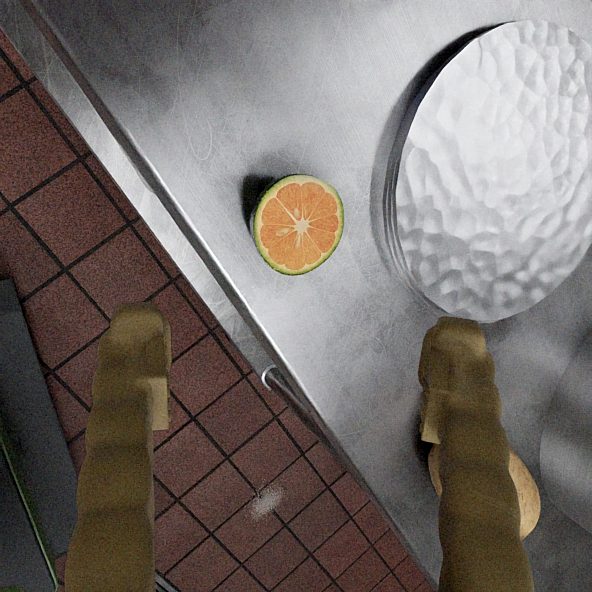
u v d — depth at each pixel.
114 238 1.195
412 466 0.451
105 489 0.121
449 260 0.390
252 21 0.300
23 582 1.062
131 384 0.157
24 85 1.050
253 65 0.307
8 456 0.997
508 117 0.377
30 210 1.111
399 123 0.357
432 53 0.353
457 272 0.397
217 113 0.306
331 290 0.370
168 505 1.440
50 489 1.128
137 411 0.146
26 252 1.129
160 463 1.396
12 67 1.034
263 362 1.153
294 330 0.367
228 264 0.334
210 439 1.441
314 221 0.319
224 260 0.332
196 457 1.435
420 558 0.489
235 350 1.310
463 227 0.387
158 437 1.373
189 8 0.285
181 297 1.296
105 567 0.104
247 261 0.339
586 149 0.417
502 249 0.409
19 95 1.048
